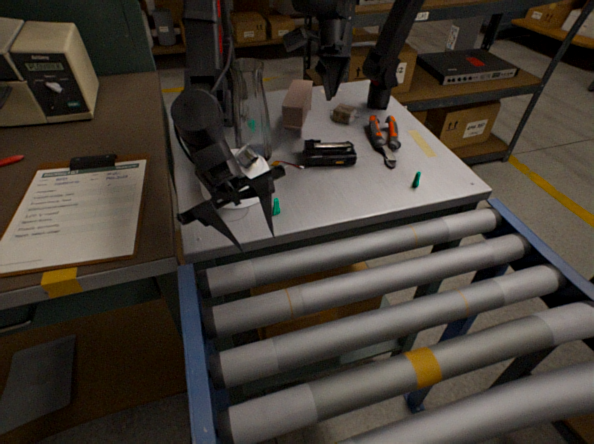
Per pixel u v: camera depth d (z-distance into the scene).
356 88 1.107
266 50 3.745
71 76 0.866
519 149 2.483
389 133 0.923
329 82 0.759
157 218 0.689
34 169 0.792
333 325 0.536
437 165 0.826
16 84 0.851
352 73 1.776
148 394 1.129
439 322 0.563
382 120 0.970
